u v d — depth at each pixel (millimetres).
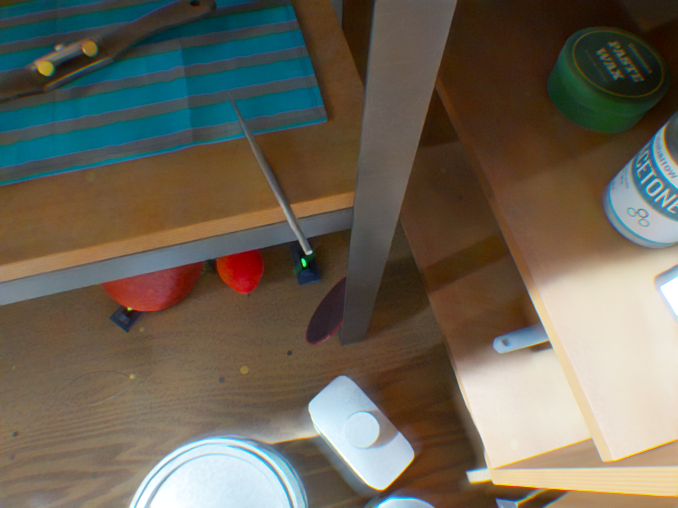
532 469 455
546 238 418
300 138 347
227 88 364
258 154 331
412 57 223
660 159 357
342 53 385
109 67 371
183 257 348
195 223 314
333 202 334
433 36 214
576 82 441
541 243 416
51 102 354
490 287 668
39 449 641
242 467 466
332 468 642
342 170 335
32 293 337
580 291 397
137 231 311
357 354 711
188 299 741
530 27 537
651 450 344
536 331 581
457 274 675
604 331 382
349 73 376
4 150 334
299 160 338
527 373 617
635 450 343
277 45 385
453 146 774
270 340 717
